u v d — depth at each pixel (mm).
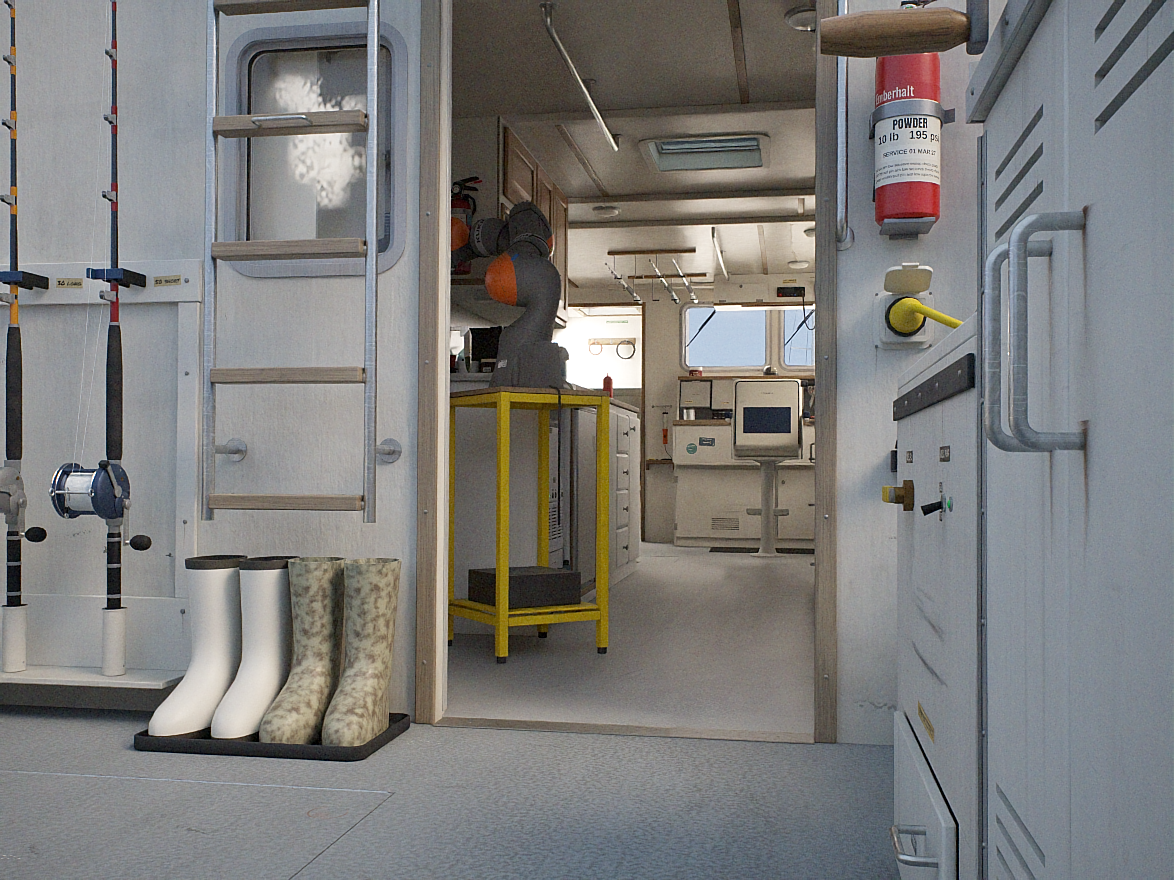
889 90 2324
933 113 2309
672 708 2780
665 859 1712
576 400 3540
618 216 6484
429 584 2598
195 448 2706
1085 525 619
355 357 2654
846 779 2157
